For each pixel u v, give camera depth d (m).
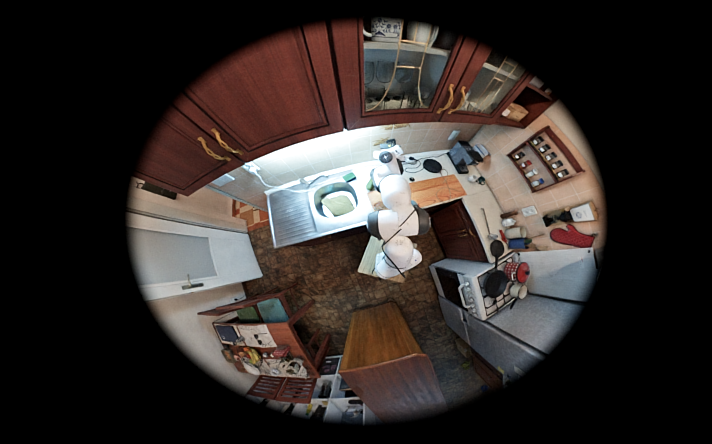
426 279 1.600
